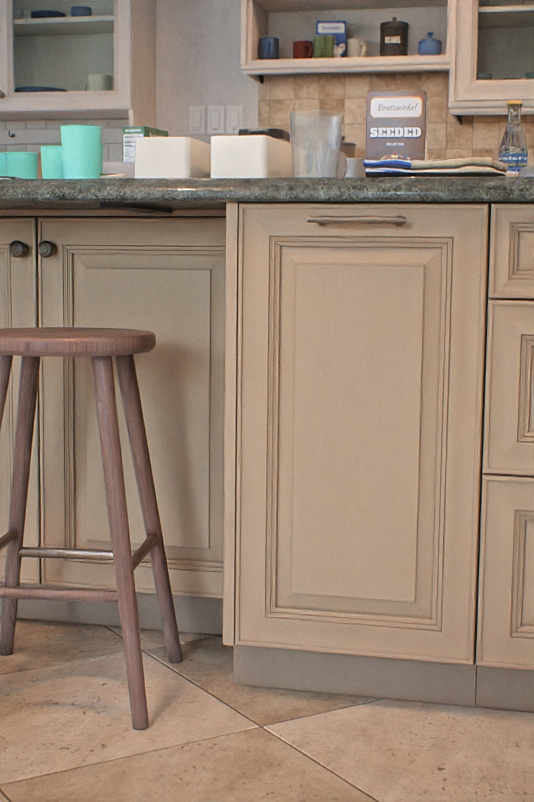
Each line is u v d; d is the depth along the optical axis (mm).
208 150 2215
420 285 1958
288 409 2040
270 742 1930
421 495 2002
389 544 2019
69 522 2447
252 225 2015
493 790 1762
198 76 4919
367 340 1989
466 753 1895
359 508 2024
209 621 2479
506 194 1879
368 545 2027
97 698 2116
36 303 2408
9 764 1833
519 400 1942
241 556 2084
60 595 1993
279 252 2011
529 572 1978
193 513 2381
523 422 1947
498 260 1928
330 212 1981
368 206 1961
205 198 1994
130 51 4665
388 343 1981
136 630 1981
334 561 2044
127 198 2025
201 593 2395
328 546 2044
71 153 2141
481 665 2005
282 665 2167
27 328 2193
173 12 4914
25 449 2224
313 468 2035
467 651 2010
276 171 2120
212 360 2341
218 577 2384
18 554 2284
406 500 2004
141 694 1976
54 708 2065
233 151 2071
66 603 2550
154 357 2363
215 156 2081
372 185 1933
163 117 4973
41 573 2482
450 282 1945
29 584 2565
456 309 1949
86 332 2132
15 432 2449
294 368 2027
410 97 2250
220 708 2076
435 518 2001
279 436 2054
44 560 2466
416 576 2018
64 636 2463
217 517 2378
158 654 2357
